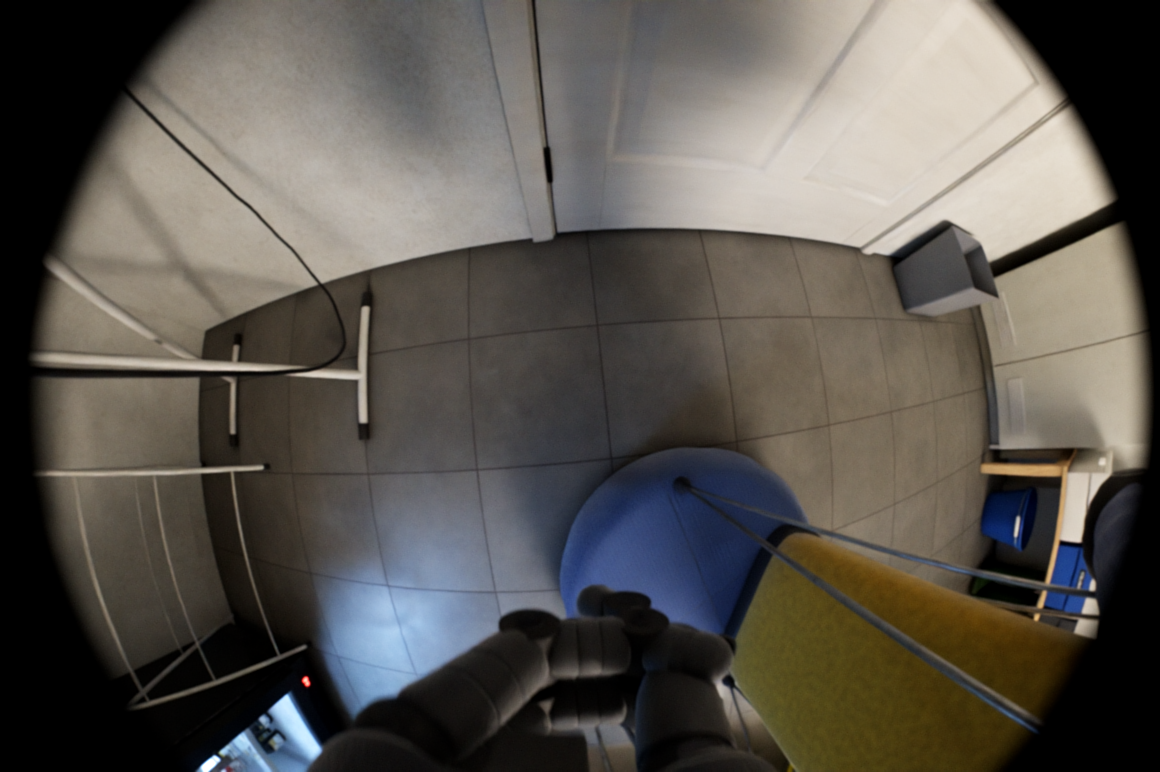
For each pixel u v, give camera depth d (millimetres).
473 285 732
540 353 719
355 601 634
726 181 564
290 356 697
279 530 641
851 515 702
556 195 599
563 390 713
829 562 355
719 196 619
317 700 515
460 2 172
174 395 542
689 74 314
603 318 732
